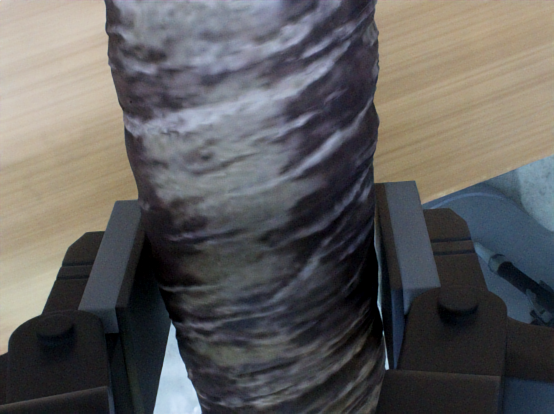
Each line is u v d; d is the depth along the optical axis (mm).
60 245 260
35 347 133
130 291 146
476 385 111
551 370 129
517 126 283
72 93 248
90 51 246
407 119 274
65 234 259
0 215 253
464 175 284
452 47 270
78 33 244
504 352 125
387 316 156
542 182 1308
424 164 280
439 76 272
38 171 252
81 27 244
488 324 130
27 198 254
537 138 286
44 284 262
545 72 280
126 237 161
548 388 127
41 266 261
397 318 143
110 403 119
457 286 138
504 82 278
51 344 134
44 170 253
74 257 165
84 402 114
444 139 279
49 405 114
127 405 147
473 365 123
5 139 248
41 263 260
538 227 1147
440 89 273
